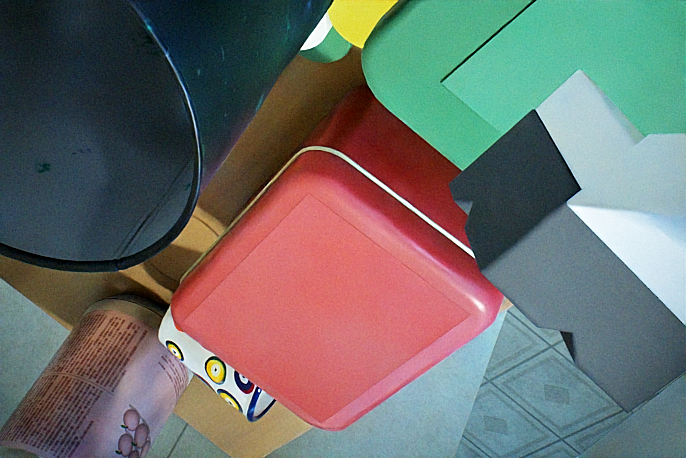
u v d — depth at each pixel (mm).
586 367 89
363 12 418
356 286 443
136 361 583
